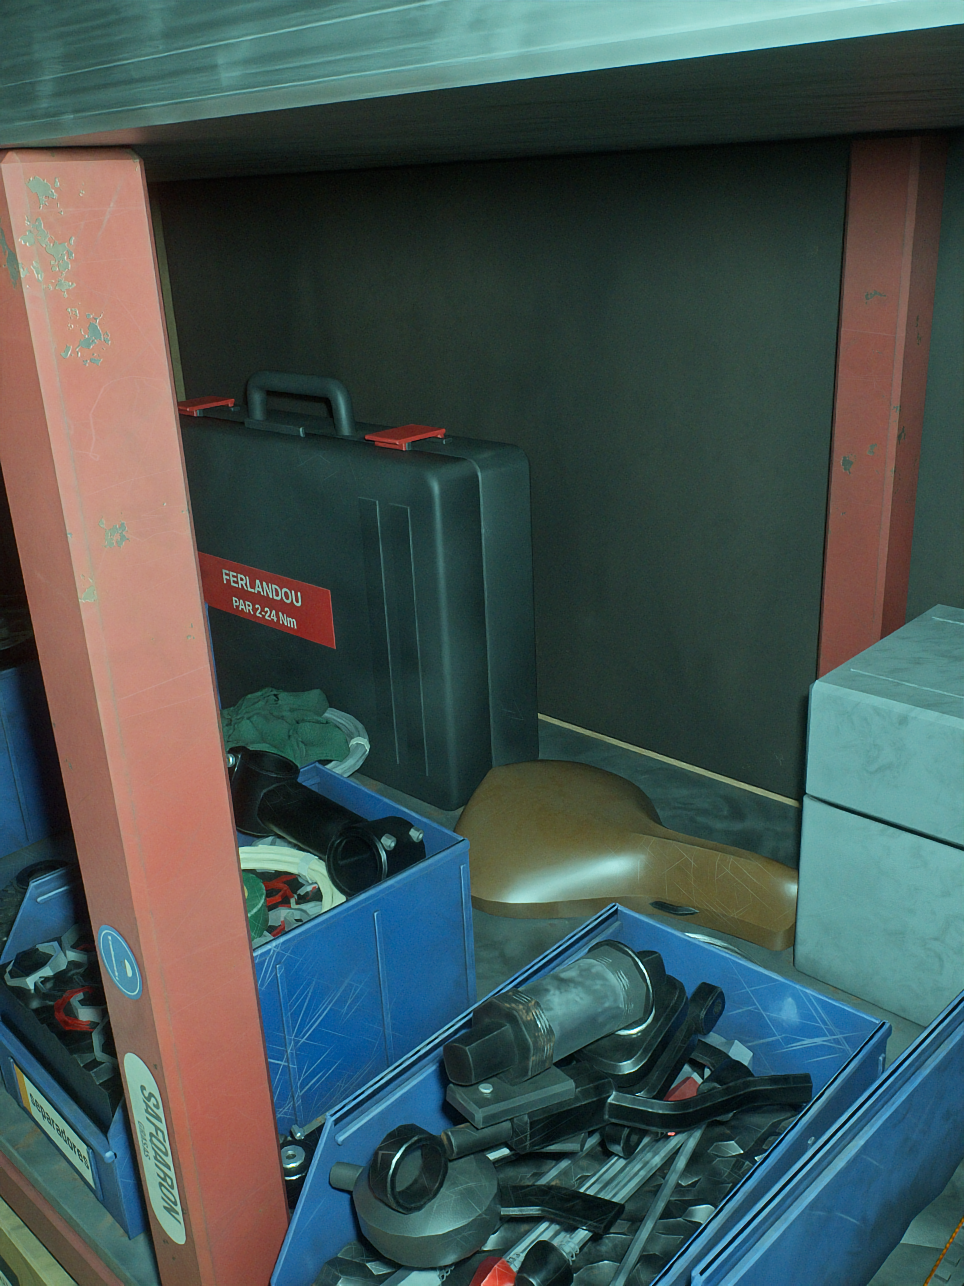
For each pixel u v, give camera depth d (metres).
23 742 0.924
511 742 0.986
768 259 0.834
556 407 1.009
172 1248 0.493
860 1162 0.451
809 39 0.155
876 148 0.712
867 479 0.779
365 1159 0.505
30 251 0.336
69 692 0.400
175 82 0.244
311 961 0.622
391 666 0.955
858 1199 0.459
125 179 0.350
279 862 0.716
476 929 0.814
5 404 0.369
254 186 1.198
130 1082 0.469
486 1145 0.446
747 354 0.868
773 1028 0.565
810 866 0.721
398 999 0.675
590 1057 0.499
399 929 0.662
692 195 0.861
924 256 0.732
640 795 0.904
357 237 1.116
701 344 0.892
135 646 0.388
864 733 0.667
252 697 0.974
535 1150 0.477
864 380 0.760
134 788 0.400
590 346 0.965
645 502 0.973
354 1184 0.472
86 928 0.677
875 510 0.782
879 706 0.655
